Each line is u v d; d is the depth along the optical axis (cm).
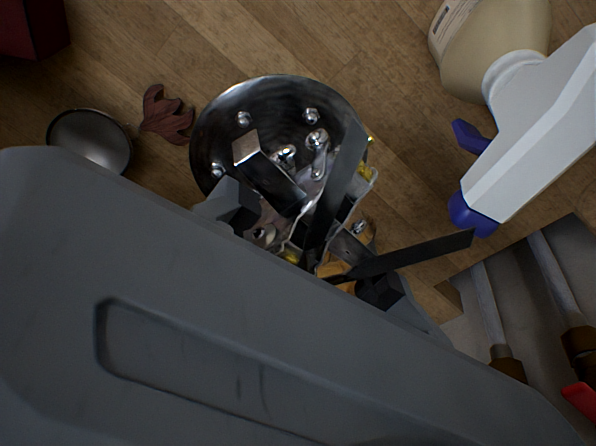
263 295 10.9
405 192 45.0
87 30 39.0
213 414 7.7
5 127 46.2
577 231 49.9
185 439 7.0
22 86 43.1
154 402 7.2
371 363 11.7
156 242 9.9
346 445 9.5
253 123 21.1
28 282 7.3
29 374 6.3
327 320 11.9
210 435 7.4
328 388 10.3
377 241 49.3
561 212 44.2
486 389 14.7
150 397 7.2
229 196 15.2
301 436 8.9
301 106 20.7
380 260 16.2
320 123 21.3
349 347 11.6
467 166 42.4
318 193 17.0
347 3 35.2
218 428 7.6
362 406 10.7
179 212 11.2
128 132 44.8
